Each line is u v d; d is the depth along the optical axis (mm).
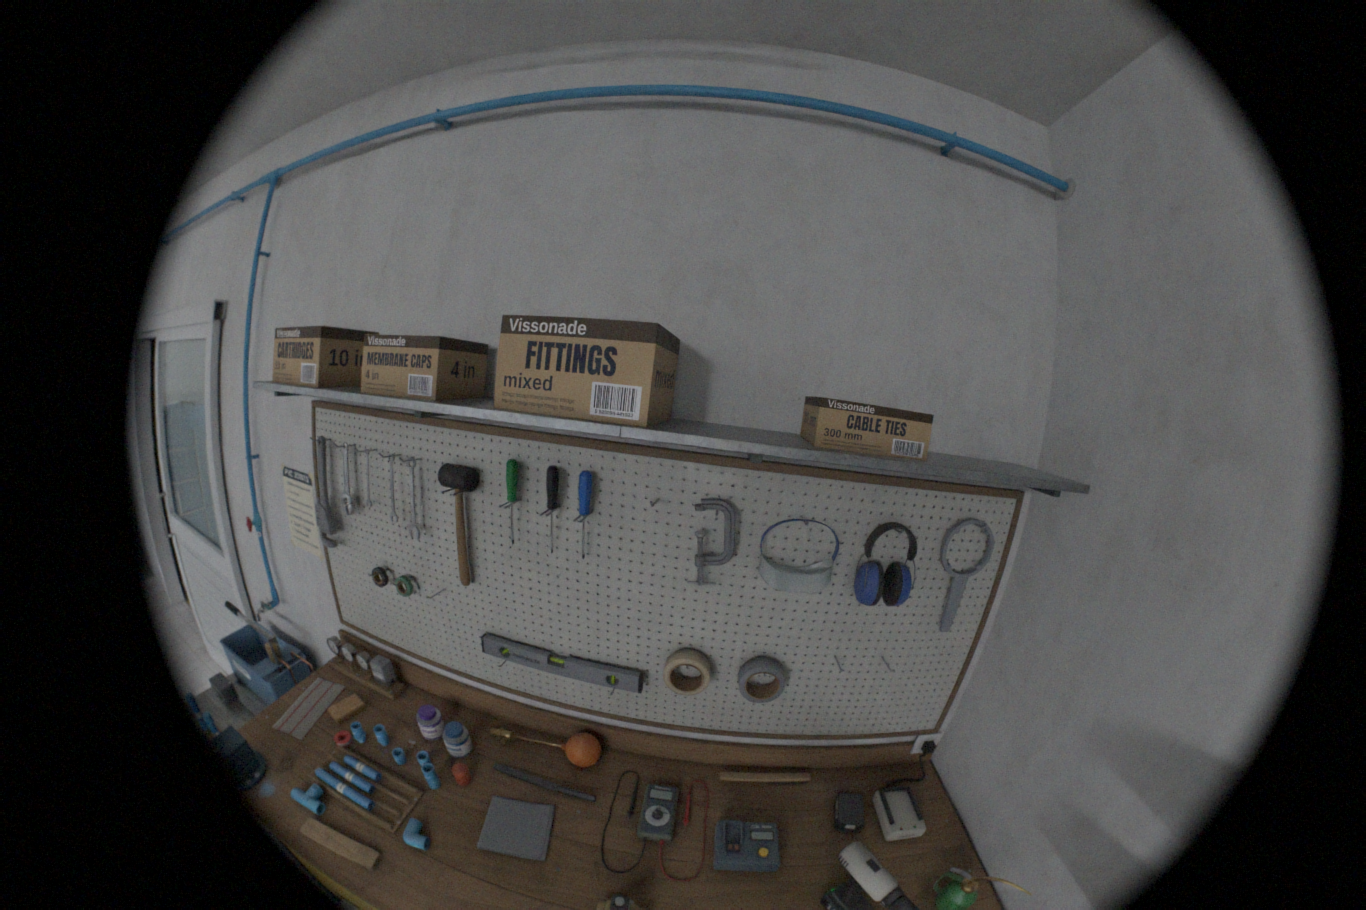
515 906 395
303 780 418
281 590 901
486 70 677
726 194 744
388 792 517
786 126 719
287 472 830
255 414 806
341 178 706
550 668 831
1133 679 419
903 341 785
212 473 784
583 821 658
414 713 802
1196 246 358
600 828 649
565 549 827
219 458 807
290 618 919
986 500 810
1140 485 507
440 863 422
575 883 491
